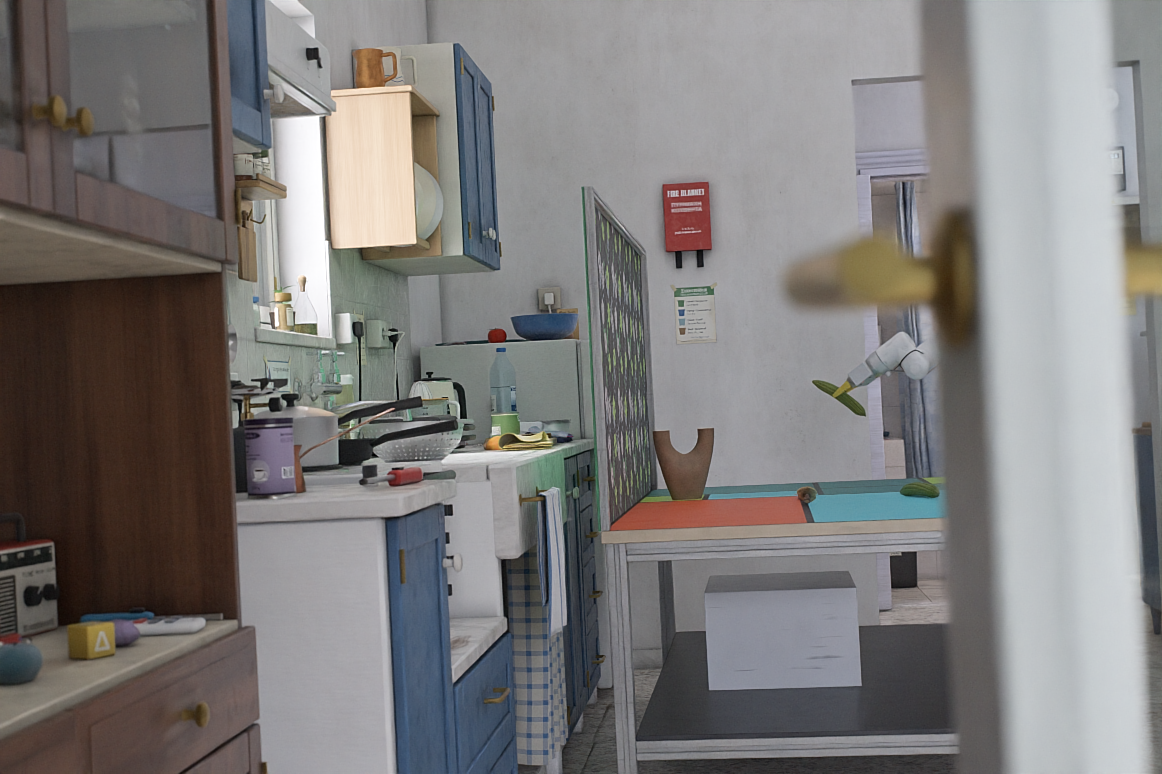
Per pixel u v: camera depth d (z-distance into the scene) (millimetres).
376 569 2279
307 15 4337
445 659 2611
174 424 2199
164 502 2200
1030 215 455
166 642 1992
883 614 7022
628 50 5942
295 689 2289
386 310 5021
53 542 2215
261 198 3588
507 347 5353
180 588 2196
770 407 5878
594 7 5957
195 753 1939
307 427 2844
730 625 4127
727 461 5892
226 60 2198
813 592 4102
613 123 5946
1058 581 454
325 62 3319
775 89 5886
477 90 5031
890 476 8108
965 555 493
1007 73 456
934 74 503
